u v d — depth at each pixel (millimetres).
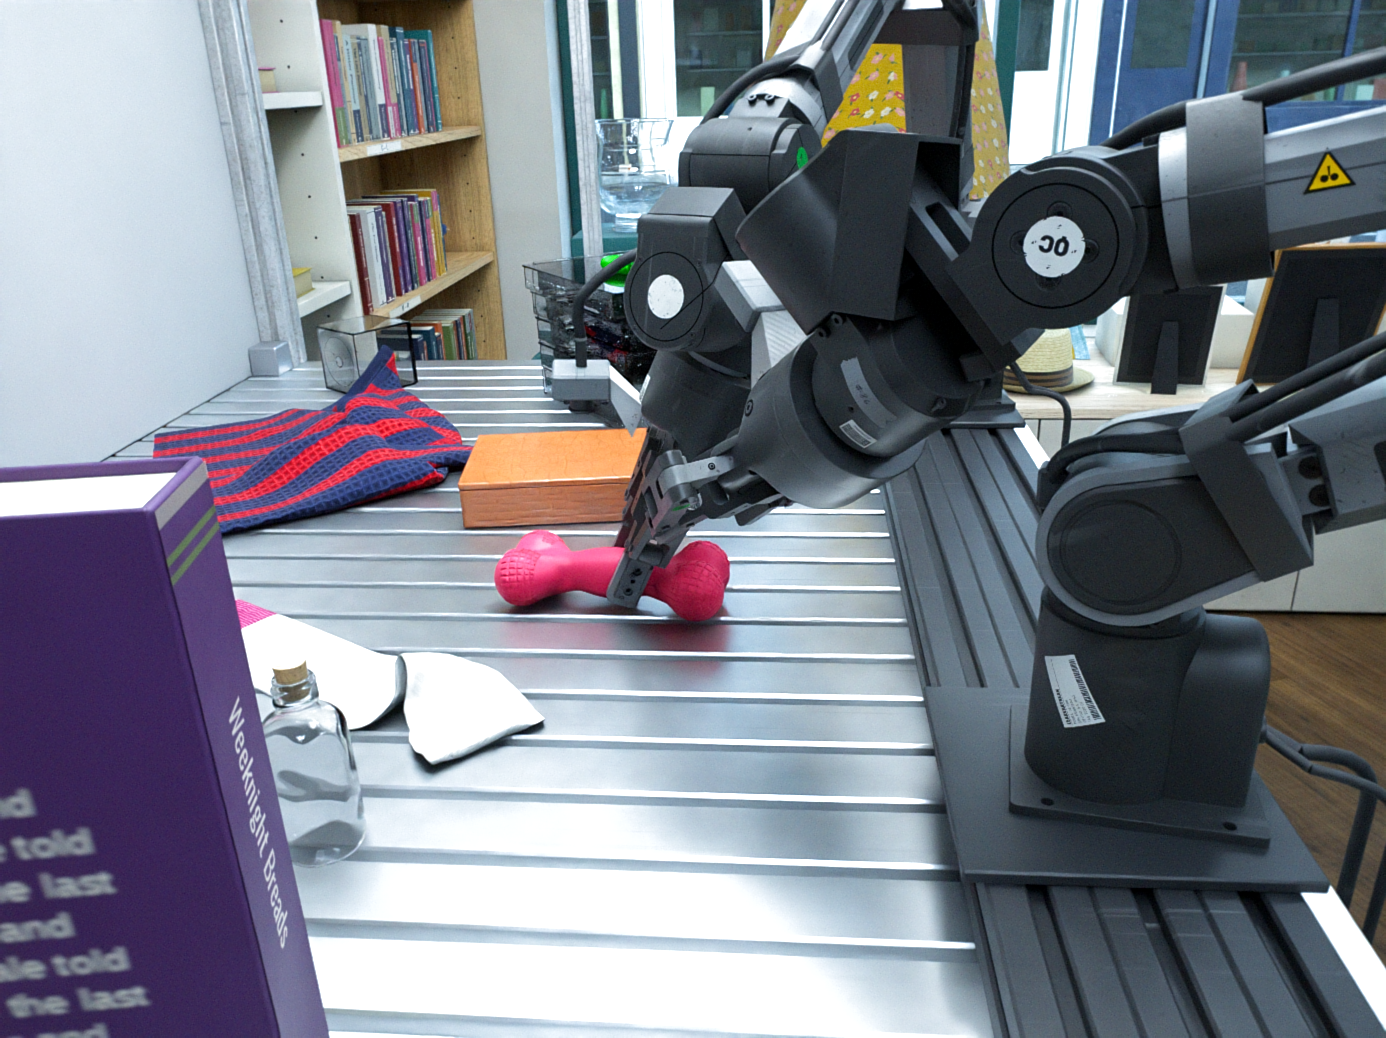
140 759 227
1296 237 353
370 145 1896
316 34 1631
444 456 987
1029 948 390
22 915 239
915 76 855
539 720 600
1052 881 418
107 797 230
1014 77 2566
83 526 207
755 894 477
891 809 537
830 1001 421
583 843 512
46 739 223
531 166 2622
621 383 675
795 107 638
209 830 235
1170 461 381
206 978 251
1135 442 389
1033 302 385
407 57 2129
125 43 1095
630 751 580
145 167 1131
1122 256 366
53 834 232
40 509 216
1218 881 411
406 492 966
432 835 520
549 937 462
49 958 244
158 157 1154
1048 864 422
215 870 240
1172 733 437
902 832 512
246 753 250
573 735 596
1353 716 1896
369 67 1948
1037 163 376
